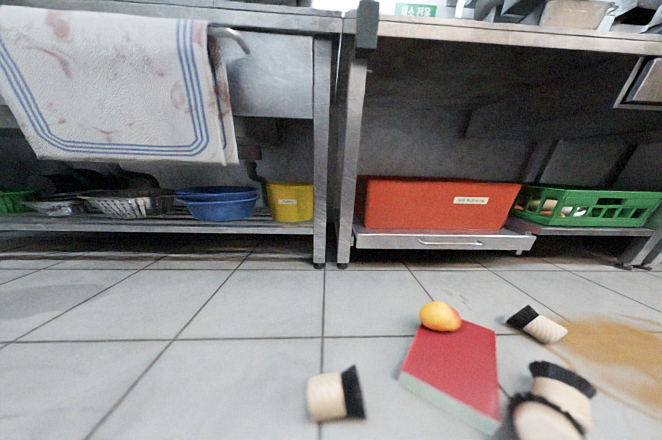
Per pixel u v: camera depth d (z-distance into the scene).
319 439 0.276
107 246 0.855
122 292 0.565
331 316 0.501
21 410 0.297
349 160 0.567
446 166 1.200
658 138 0.945
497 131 0.906
